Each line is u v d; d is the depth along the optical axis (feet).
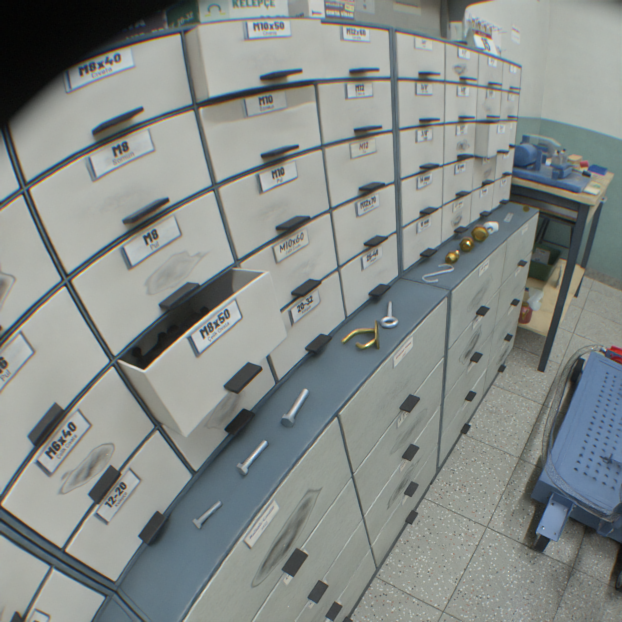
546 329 5.021
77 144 0.400
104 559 1.244
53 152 0.353
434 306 2.227
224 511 1.540
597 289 7.051
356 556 2.989
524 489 4.561
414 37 0.950
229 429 1.641
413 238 2.265
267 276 1.199
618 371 4.806
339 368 1.939
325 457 1.889
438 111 1.588
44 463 0.858
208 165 0.841
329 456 1.921
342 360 1.970
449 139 1.883
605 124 4.041
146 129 0.547
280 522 1.756
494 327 3.818
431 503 4.494
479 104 1.854
